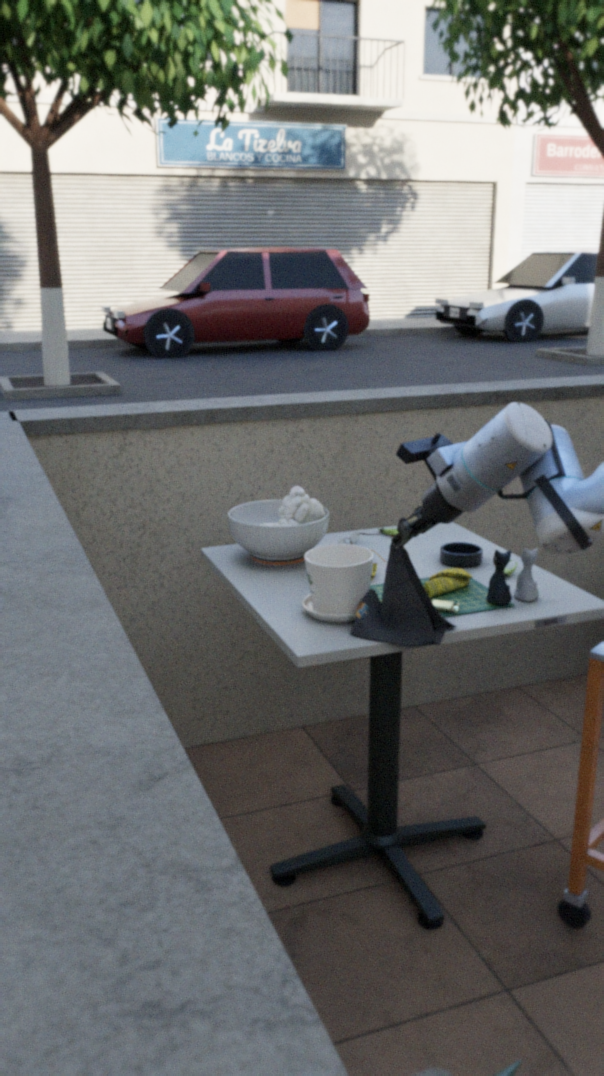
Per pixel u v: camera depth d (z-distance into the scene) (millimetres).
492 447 1533
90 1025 536
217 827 718
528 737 2940
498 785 2680
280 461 2739
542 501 1533
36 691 941
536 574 2144
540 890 2240
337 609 1872
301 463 2764
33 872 668
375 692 2208
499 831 2467
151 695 932
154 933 607
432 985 1953
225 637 2833
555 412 3024
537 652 3271
